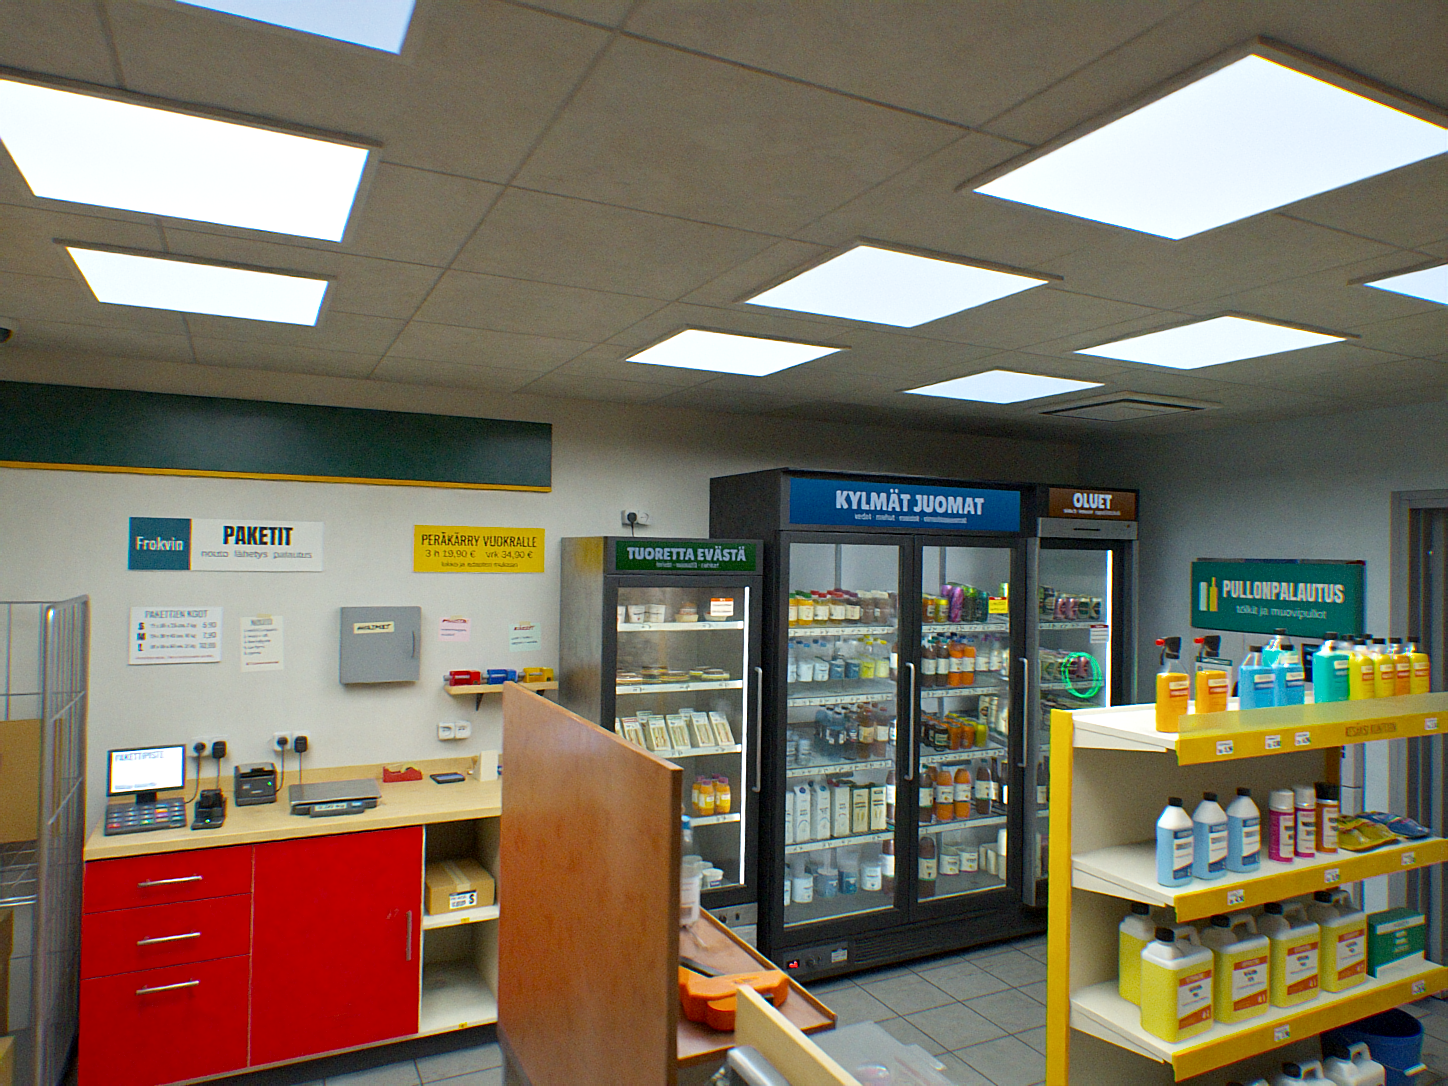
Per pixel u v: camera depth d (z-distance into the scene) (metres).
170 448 3.565
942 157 1.631
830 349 3.121
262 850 3.167
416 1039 3.450
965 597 4.538
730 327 2.882
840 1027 3.733
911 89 1.395
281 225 2.006
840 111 1.468
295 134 1.556
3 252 2.258
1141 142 1.537
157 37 1.288
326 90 1.429
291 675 3.762
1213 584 4.801
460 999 3.660
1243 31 1.228
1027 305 2.574
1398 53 1.274
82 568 3.455
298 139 1.580
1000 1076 3.400
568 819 1.614
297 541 3.767
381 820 3.324
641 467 4.430
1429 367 3.289
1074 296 2.478
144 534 3.535
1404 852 2.890
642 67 1.345
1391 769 4.085
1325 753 3.350
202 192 1.825
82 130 1.560
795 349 3.130
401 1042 3.427
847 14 1.205
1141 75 1.344
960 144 1.578
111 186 1.803
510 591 4.153
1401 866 2.882
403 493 3.955
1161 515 5.154
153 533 3.548
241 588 3.685
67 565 3.435
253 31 1.269
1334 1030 3.009
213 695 3.641
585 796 1.537
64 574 3.431
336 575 3.838
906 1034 3.687
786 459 4.780
